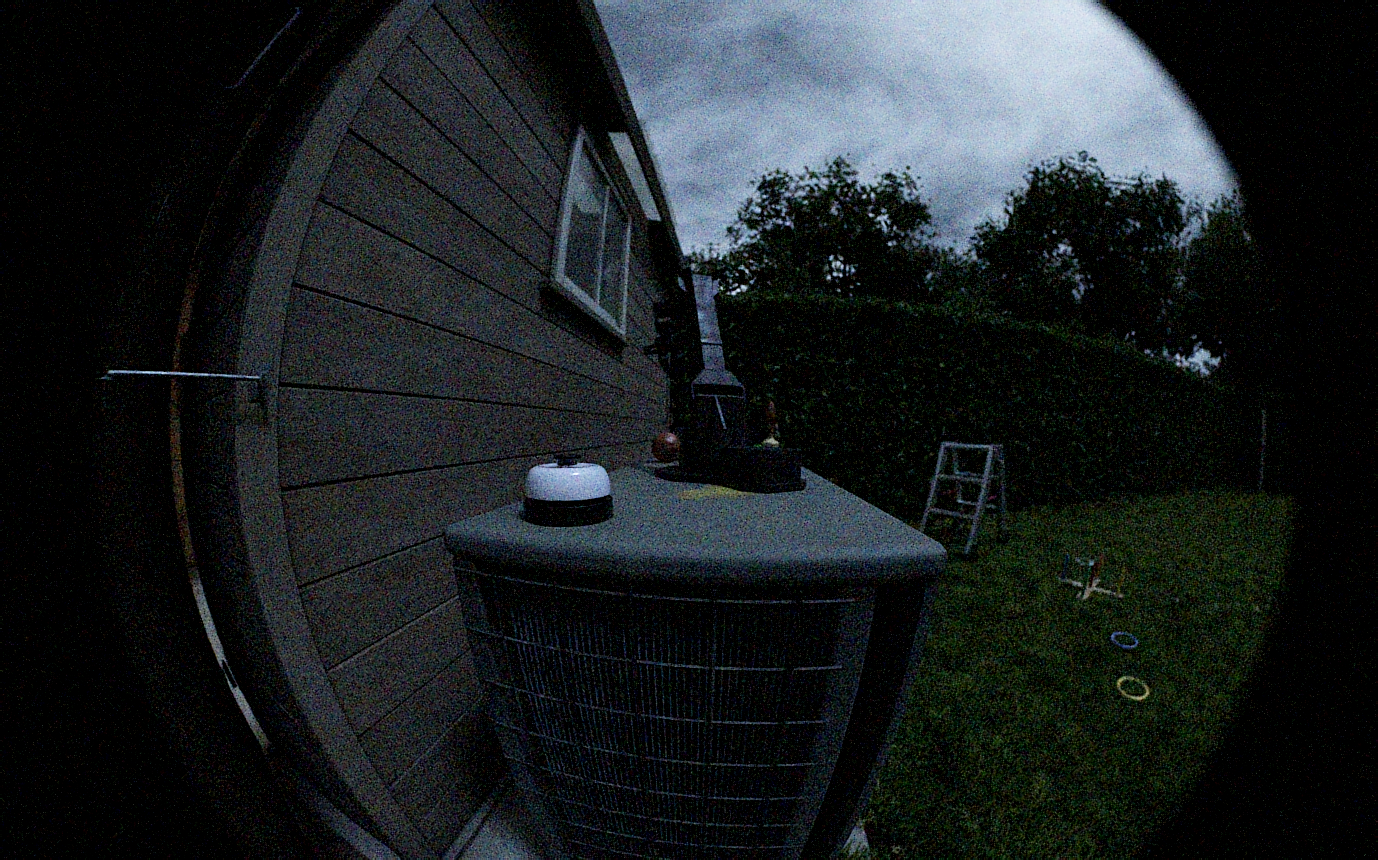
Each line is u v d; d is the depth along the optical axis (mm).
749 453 479
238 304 173
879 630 302
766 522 314
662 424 2479
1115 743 334
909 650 236
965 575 1660
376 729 304
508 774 572
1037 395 2801
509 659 290
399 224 373
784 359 3131
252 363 191
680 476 567
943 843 342
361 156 258
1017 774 434
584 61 712
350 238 295
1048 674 737
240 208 198
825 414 3181
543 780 277
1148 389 2525
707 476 552
